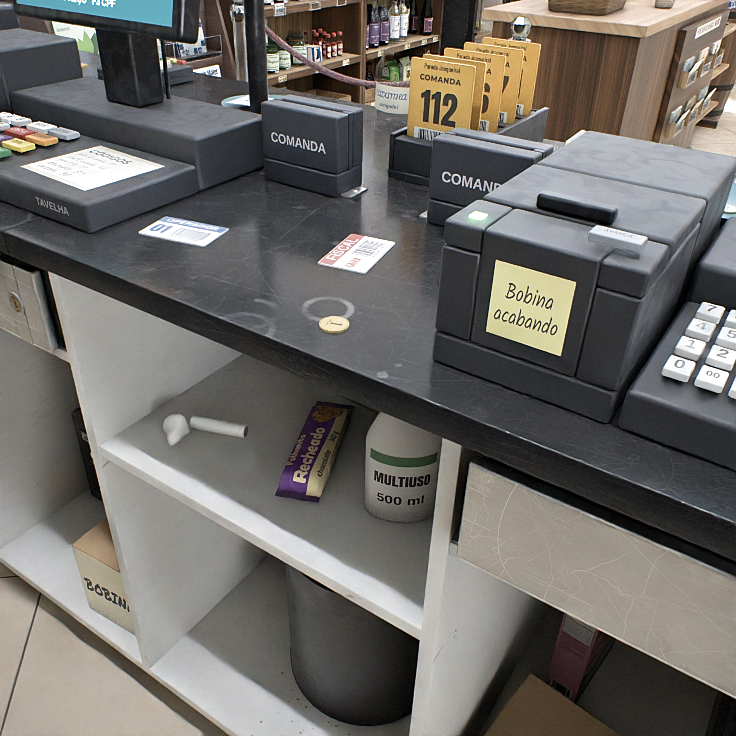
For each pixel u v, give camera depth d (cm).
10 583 152.4
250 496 88.4
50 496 151.1
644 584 52.0
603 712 118.6
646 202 56.4
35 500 148.0
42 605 147.9
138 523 108.0
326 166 89.1
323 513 86.3
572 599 56.8
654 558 50.4
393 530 84.3
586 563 54.2
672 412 49.2
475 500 57.9
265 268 73.3
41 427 143.1
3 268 85.3
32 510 148.2
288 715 116.9
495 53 98.9
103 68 98.1
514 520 56.5
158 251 76.2
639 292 46.7
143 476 92.4
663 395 49.8
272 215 85.4
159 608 119.7
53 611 146.8
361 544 82.3
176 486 89.6
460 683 89.6
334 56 400.3
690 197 57.6
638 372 56.6
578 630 110.5
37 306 84.8
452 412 53.9
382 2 469.9
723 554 46.2
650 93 293.4
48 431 144.9
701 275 60.6
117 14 88.1
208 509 86.6
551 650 128.2
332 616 101.5
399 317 65.5
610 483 48.7
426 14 465.8
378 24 421.0
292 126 89.3
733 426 47.3
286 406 104.1
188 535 119.8
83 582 128.9
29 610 146.8
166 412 102.2
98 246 76.9
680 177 61.7
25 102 103.3
